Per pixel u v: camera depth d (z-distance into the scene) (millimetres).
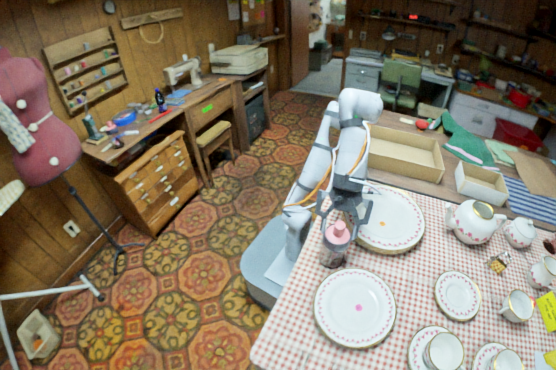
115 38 1146
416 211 656
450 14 1936
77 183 1237
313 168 827
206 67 2071
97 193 1394
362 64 2311
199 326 1091
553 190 691
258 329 1081
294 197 878
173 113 1355
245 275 1027
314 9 4052
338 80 3973
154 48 1494
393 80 1992
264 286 982
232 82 1781
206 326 1092
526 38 1596
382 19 2363
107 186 1342
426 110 2051
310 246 639
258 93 2393
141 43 1382
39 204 1013
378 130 1018
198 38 1851
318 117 2829
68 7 846
